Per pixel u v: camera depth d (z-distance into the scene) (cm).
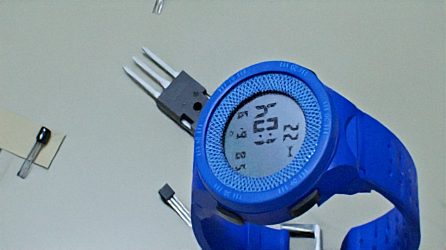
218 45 43.9
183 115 41.8
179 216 40.2
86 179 41.0
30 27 44.6
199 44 43.9
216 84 43.0
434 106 42.2
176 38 44.1
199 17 44.6
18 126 42.2
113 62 43.6
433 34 43.8
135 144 41.7
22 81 43.3
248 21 44.4
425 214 39.9
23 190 40.9
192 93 42.2
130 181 41.0
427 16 44.3
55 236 39.9
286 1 44.8
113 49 43.9
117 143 41.8
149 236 39.8
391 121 41.9
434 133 41.6
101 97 42.8
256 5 44.8
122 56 43.7
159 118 42.3
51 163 41.4
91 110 42.5
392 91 42.6
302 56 43.5
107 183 40.9
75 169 41.3
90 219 40.2
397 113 42.1
